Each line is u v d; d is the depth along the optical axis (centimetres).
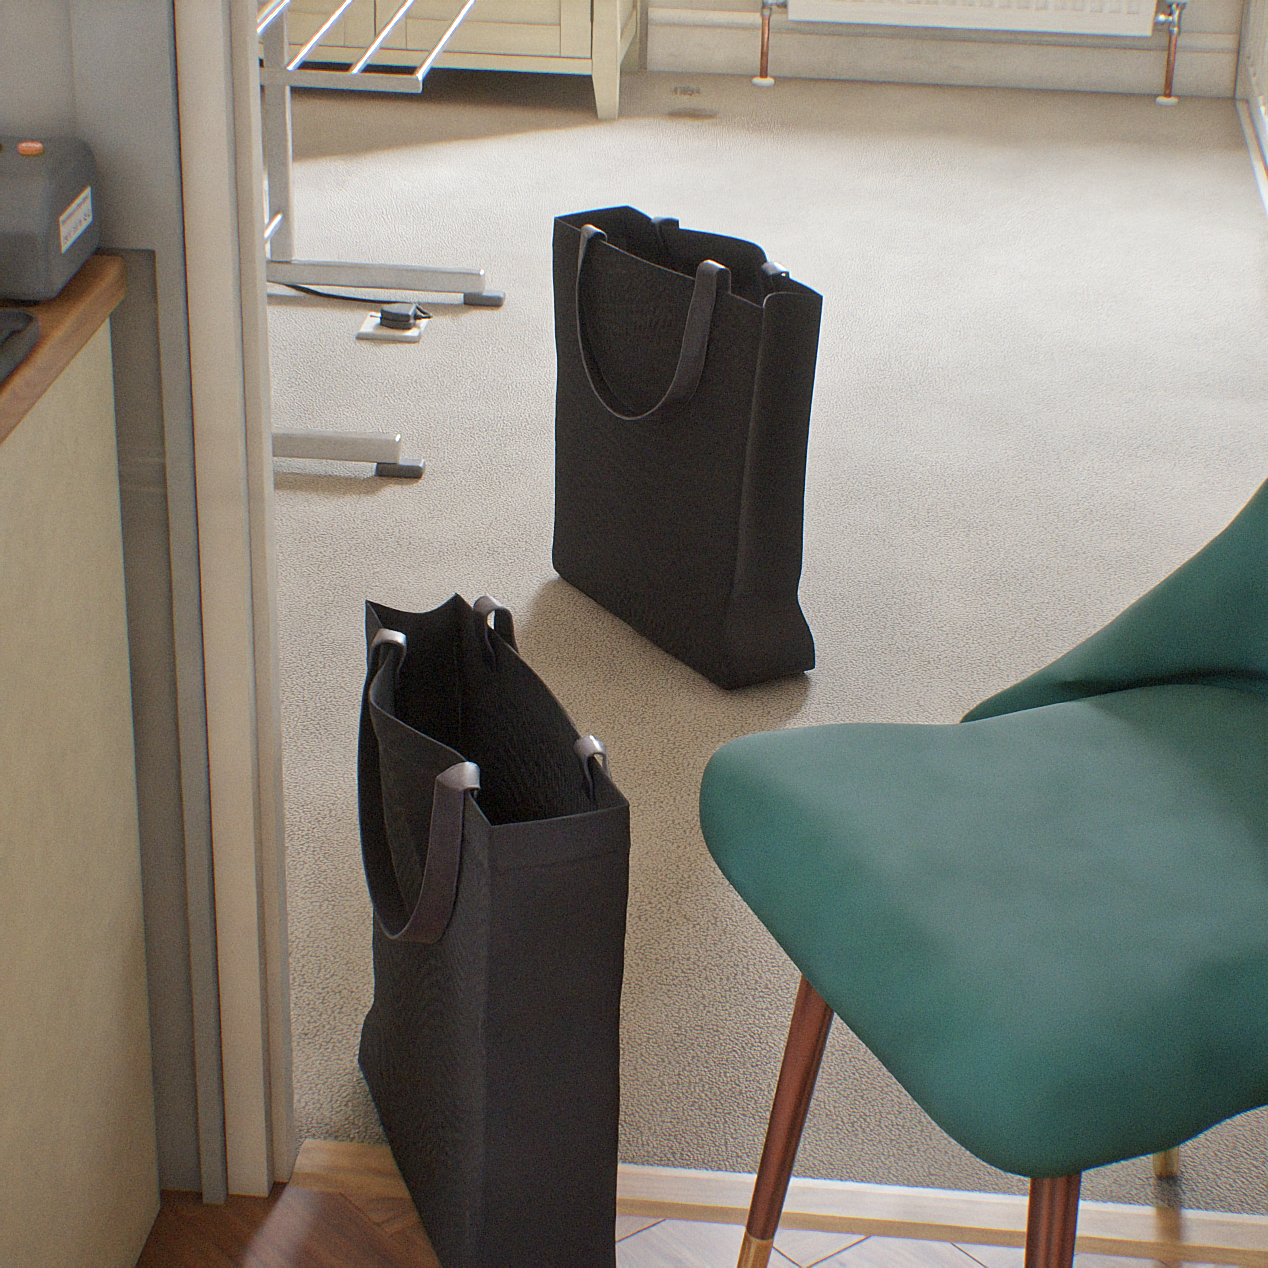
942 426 394.1
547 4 523.2
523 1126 212.6
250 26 198.5
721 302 306.3
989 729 204.3
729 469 311.3
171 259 201.4
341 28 528.2
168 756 219.4
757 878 193.8
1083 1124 168.7
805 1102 213.8
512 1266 216.8
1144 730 204.6
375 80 356.6
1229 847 189.7
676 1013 261.2
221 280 203.3
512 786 231.6
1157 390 408.5
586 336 326.1
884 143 519.7
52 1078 200.5
